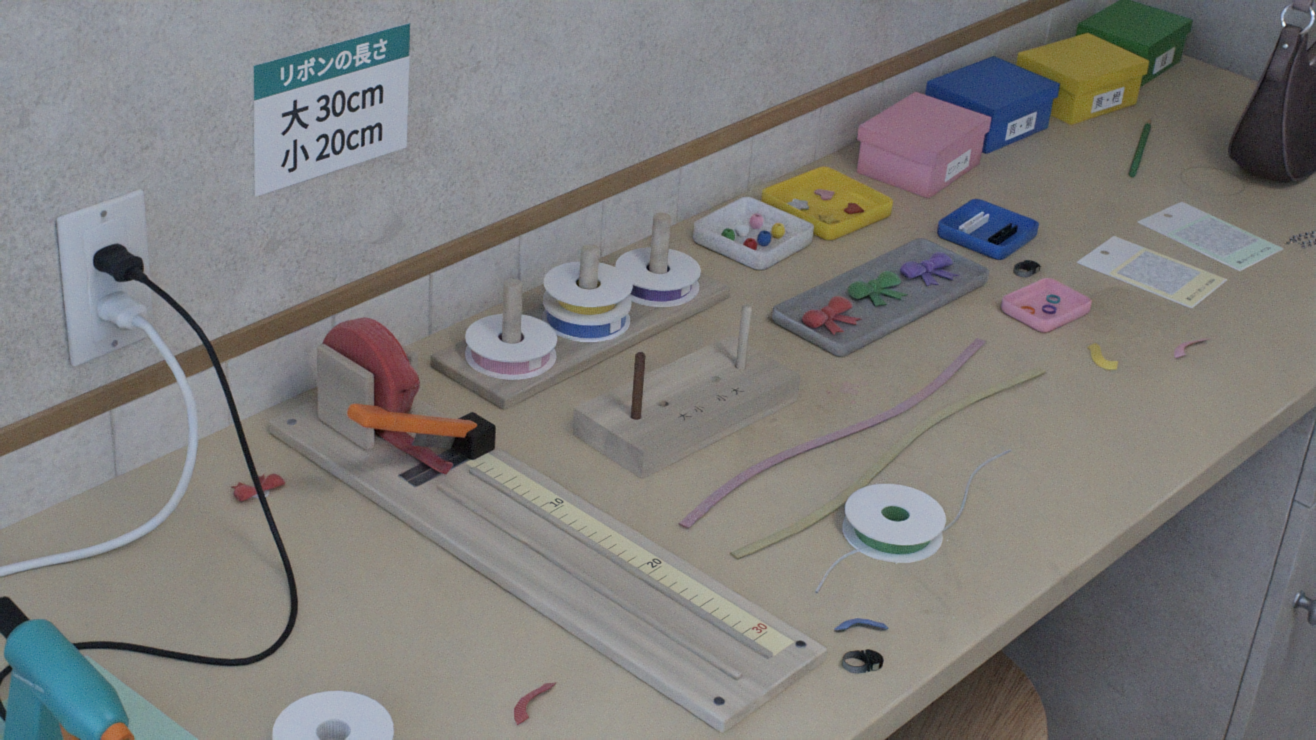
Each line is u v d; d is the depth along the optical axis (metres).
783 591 1.474
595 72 1.767
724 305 1.819
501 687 1.365
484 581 1.460
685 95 1.877
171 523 1.493
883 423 1.673
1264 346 1.823
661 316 1.771
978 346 1.782
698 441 1.614
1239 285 1.917
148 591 1.425
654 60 1.822
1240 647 2.077
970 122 2.062
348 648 1.388
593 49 1.753
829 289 1.846
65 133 1.377
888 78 2.125
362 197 1.615
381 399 1.553
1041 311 1.843
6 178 1.356
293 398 1.644
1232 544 2.039
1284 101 2.022
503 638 1.408
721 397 1.640
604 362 1.723
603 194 1.839
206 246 1.513
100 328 1.460
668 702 1.364
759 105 1.972
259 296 1.575
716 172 1.961
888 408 1.693
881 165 2.043
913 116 2.065
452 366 1.679
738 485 1.579
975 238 1.929
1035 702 1.895
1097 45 2.259
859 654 1.412
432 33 1.599
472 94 1.662
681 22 1.829
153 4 1.387
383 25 1.556
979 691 1.906
